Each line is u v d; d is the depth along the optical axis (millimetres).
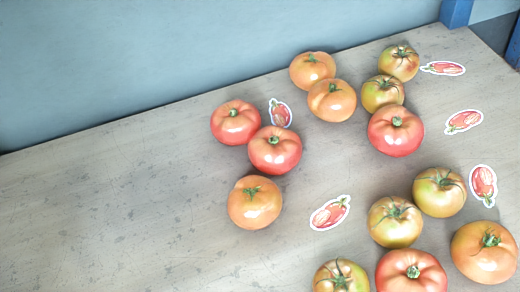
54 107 821
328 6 847
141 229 699
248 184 656
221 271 642
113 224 710
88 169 785
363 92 767
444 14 903
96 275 659
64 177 780
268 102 836
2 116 801
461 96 793
